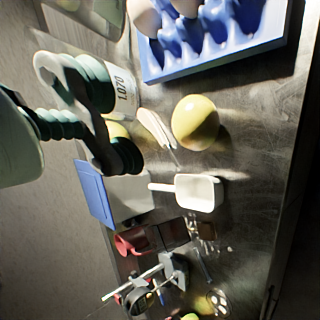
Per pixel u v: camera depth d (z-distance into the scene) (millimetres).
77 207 525
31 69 385
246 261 327
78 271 572
